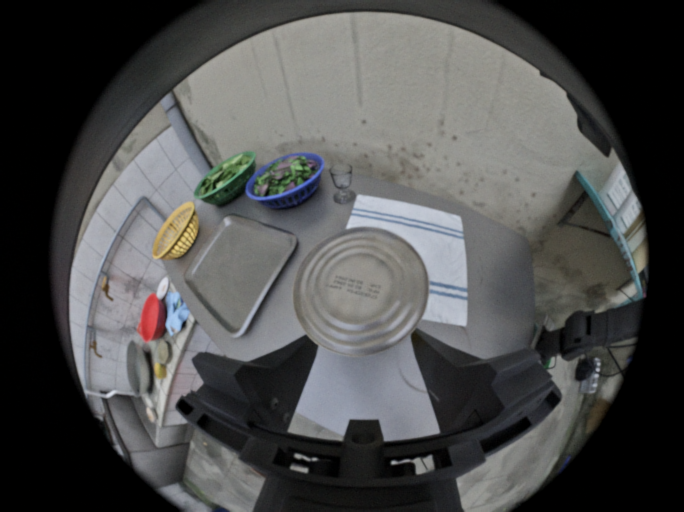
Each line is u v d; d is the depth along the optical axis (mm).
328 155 496
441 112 244
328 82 272
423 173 409
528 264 294
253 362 64
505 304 261
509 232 348
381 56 177
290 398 69
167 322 596
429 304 287
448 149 313
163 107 271
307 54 200
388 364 246
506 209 337
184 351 592
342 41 158
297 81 281
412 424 185
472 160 299
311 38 154
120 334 371
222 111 411
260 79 279
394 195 434
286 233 373
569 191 149
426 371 80
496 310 260
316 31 134
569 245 229
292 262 357
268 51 186
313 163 424
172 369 488
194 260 372
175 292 725
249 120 443
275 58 211
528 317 234
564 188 158
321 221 407
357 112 332
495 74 98
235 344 275
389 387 226
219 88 301
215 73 230
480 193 356
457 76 152
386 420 196
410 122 302
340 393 227
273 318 299
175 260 409
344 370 247
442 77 171
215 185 436
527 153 187
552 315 469
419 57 151
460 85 167
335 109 342
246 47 158
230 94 332
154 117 286
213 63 184
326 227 396
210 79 252
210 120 464
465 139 267
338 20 101
